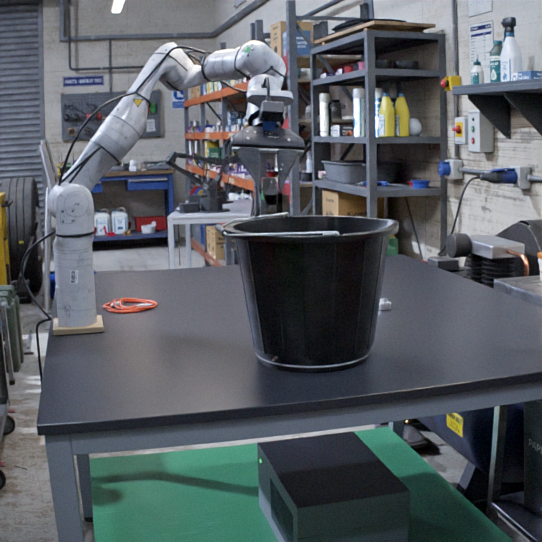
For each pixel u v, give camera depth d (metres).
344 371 1.455
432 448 3.215
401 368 1.462
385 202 4.444
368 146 3.546
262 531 2.111
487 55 3.172
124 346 1.654
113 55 9.081
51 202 1.739
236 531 2.113
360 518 1.871
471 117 3.225
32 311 5.936
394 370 1.451
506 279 2.213
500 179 2.927
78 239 1.740
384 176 4.055
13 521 2.594
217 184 5.104
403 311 1.920
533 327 1.723
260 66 1.616
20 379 4.238
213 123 9.518
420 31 3.634
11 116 8.979
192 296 2.151
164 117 9.359
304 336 1.421
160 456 2.643
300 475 2.008
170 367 1.501
